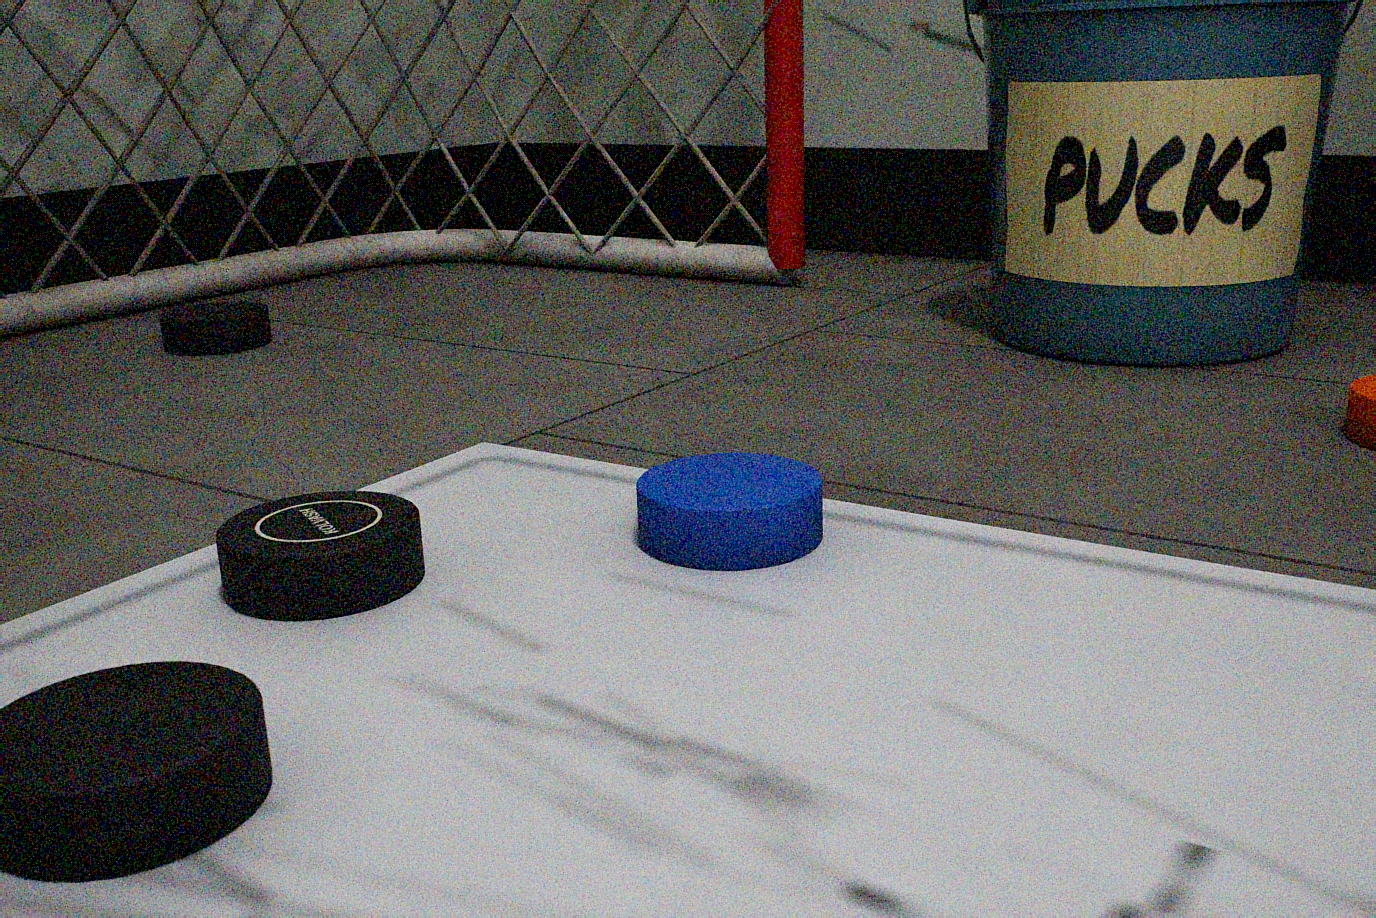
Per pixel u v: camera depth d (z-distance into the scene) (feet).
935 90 4.100
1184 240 2.662
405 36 4.683
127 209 3.906
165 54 3.946
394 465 2.287
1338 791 1.193
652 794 1.225
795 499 1.741
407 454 2.347
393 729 1.359
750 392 2.682
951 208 4.159
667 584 1.700
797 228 3.758
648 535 1.790
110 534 2.000
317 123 4.428
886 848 1.132
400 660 1.513
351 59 4.505
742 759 1.280
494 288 3.949
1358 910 1.032
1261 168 2.630
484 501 2.037
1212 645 1.482
